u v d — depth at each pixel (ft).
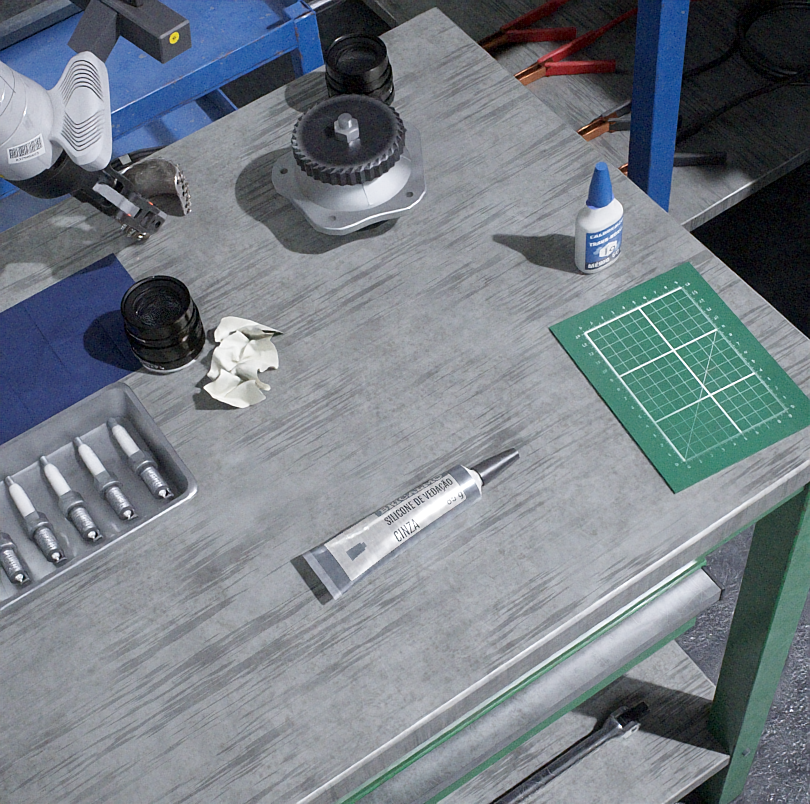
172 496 3.496
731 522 3.416
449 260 3.915
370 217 3.849
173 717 3.224
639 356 3.664
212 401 3.716
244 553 3.449
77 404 3.629
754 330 3.686
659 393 3.593
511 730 3.461
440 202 4.040
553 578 3.335
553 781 5.284
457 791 5.339
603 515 3.418
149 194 4.145
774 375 3.592
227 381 3.672
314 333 3.813
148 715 3.232
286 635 3.314
